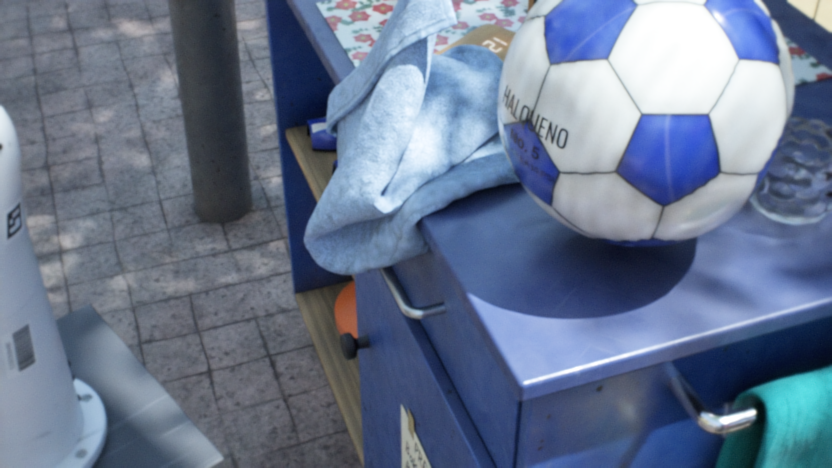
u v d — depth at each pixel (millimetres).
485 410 889
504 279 829
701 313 798
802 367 889
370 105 905
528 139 749
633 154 701
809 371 896
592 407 819
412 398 1083
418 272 1000
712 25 696
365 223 976
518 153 766
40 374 705
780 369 879
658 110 690
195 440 783
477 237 870
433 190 896
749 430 862
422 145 927
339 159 1034
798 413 802
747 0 726
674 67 687
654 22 694
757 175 740
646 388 829
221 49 1907
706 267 840
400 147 891
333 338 1750
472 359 893
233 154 2058
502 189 922
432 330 997
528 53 743
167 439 784
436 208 892
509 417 831
